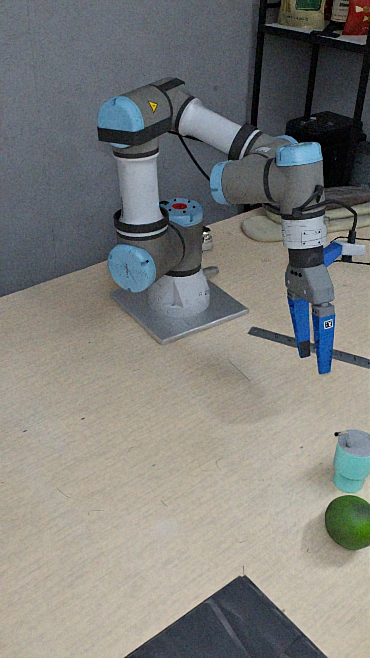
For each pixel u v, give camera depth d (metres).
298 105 2.141
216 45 1.803
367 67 1.597
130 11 1.583
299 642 0.696
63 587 0.760
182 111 1.004
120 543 0.813
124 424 0.996
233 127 0.992
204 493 0.884
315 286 0.876
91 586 0.762
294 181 0.846
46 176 1.643
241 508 0.863
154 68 1.705
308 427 0.998
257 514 0.855
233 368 1.120
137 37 1.629
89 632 0.714
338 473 0.880
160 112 0.975
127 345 1.171
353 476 0.860
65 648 0.699
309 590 0.762
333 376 1.106
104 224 1.837
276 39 1.941
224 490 0.889
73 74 1.561
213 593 0.757
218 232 1.573
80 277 1.375
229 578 0.774
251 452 0.951
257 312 1.273
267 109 2.054
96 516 0.848
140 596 0.752
